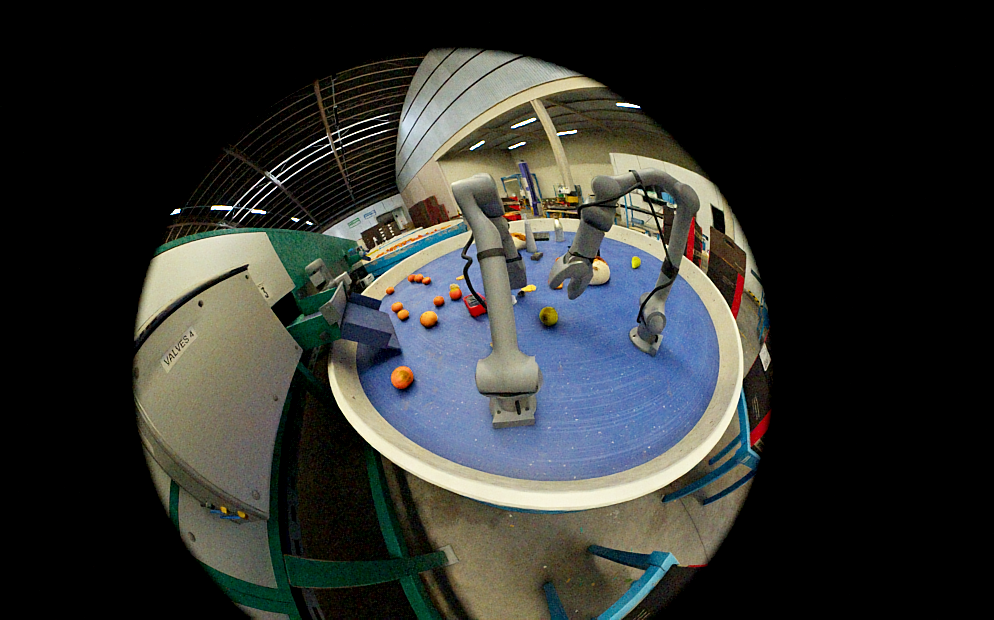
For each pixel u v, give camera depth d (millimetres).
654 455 223
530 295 717
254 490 123
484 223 265
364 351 840
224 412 131
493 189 232
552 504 185
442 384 551
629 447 265
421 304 966
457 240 1597
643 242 733
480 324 684
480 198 252
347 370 690
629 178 134
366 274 2358
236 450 127
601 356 429
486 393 401
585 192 6532
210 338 127
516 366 329
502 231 467
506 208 2185
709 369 215
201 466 57
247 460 139
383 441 334
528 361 330
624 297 538
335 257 2008
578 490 191
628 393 335
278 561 127
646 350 367
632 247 826
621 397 339
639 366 360
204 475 56
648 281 549
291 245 817
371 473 768
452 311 811
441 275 1193
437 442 434
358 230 18066
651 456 226
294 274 791
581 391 393
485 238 275
